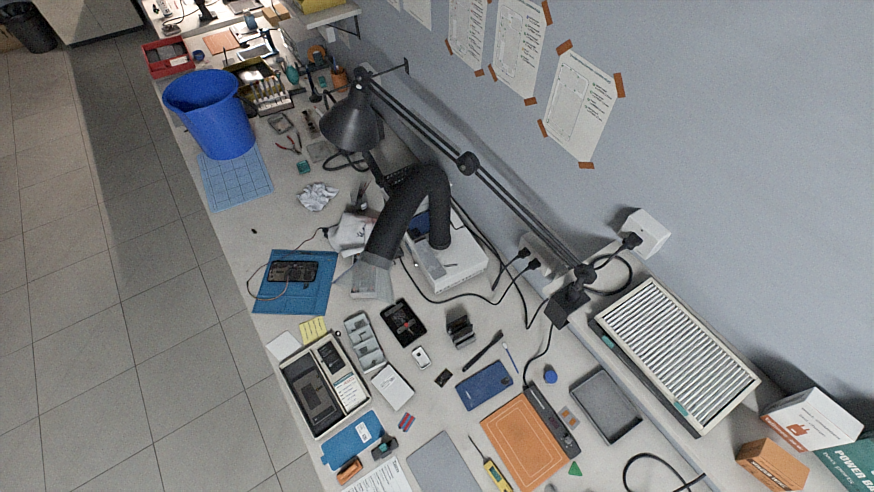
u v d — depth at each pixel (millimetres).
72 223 2484
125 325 2108
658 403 718
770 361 730
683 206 736
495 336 1275
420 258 1342
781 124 549
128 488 1695
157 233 2444
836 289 584
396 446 1086
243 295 1352
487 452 1088
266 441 1799
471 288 1372
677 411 695
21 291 2217
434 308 1329
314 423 1121
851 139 494
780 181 582
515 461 1072
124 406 1880
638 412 1128
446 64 1200
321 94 1309
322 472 1059
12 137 2923
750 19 525
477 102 1153
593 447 1097
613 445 1100
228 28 2323
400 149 1758
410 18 1256
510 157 1138
